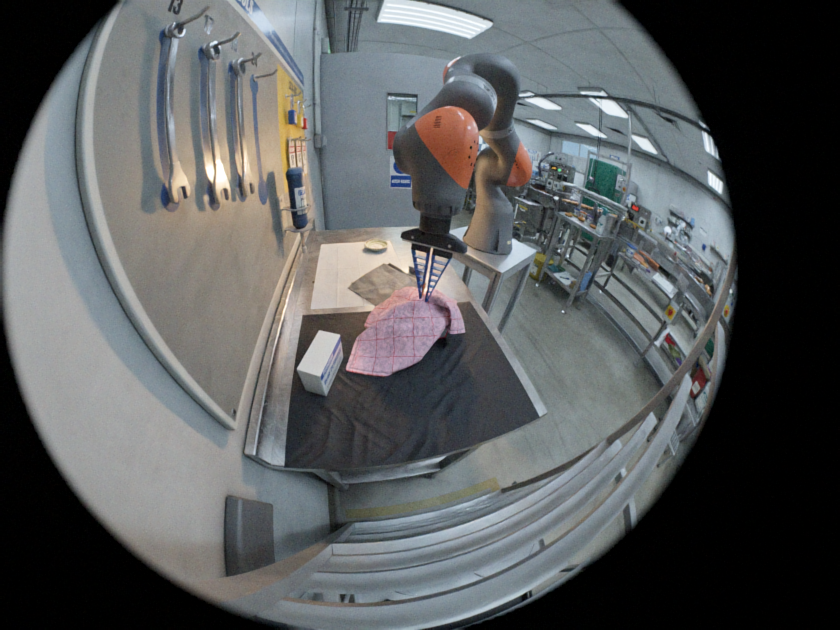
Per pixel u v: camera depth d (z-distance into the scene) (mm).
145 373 113
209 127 178
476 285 2200
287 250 582
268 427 294
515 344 1501
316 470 277
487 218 834
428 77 1250
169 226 150
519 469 718
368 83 1283
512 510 185
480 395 371
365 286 679
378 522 512
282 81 440
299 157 688
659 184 2198
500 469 752
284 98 483
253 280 349
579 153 5337
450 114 296
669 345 621
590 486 100
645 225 888
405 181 1697
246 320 309
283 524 232
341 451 294
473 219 909
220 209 244
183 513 69
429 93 1322
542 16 651
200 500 103
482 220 854
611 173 2153
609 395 877
